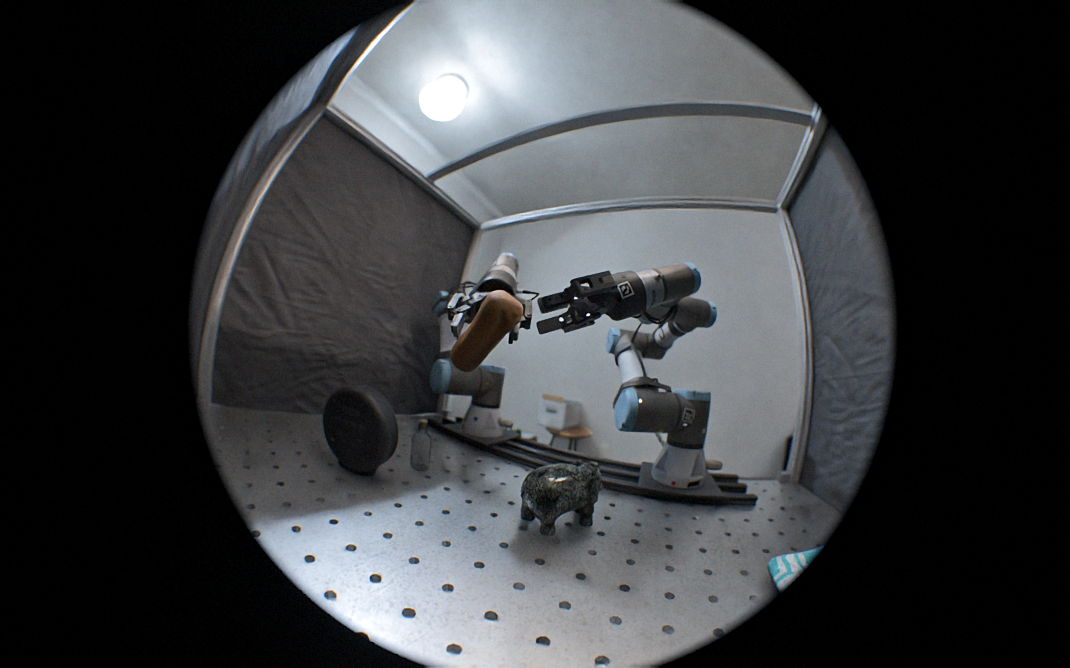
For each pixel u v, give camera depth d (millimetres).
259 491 127
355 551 138
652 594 142
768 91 601
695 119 1062
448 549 197
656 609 120
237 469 126
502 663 66
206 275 149
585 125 460
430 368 831
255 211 258
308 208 388
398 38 626
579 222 2386
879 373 149
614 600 141
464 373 598
